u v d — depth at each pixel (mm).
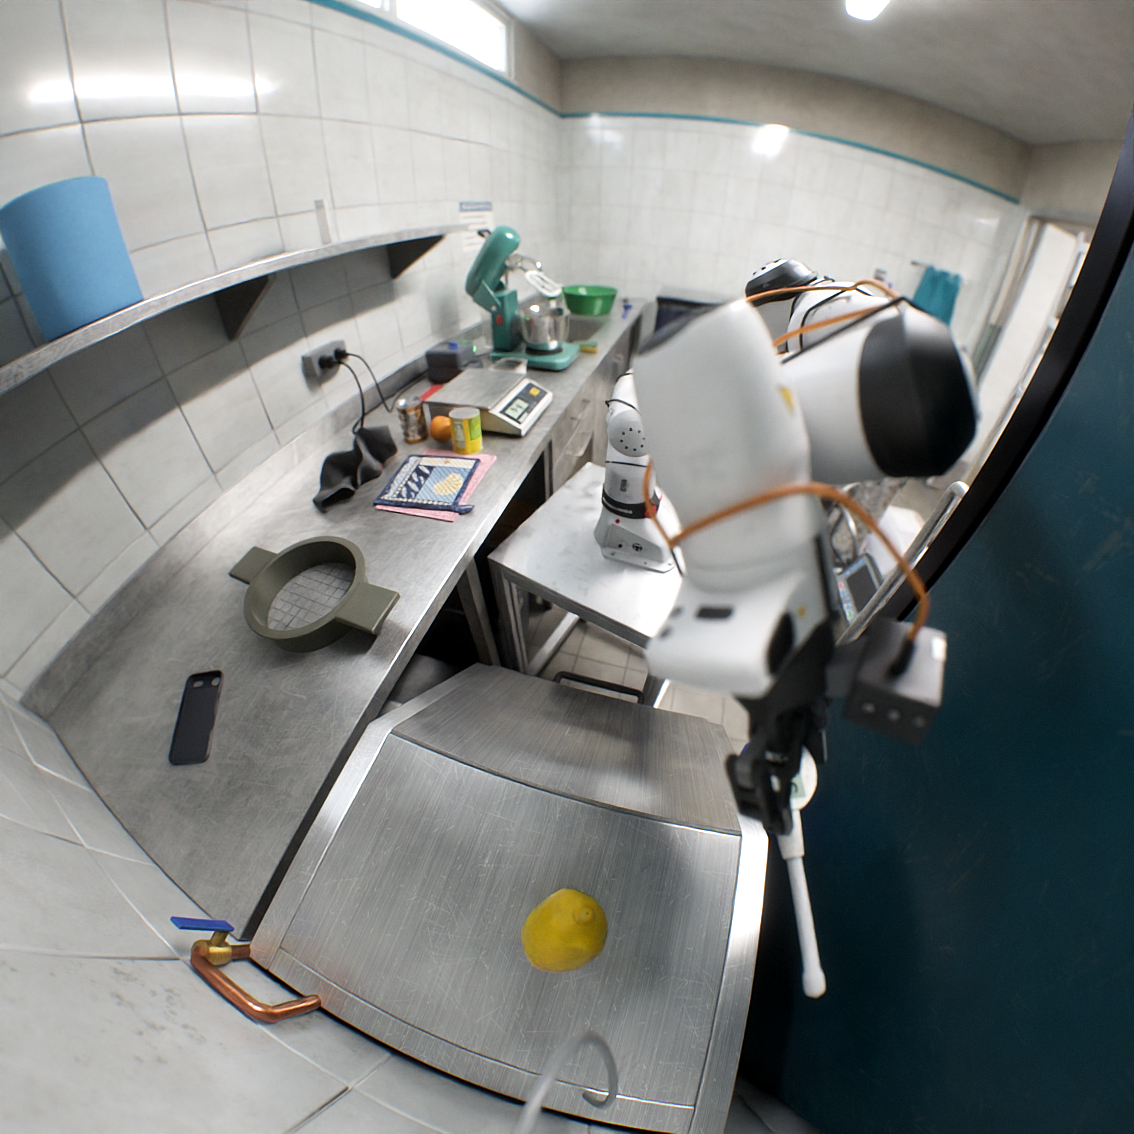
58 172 242
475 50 1103
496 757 461
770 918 450
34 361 240
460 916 315
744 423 174
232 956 221
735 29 1105
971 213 1520
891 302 186
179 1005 125
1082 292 169
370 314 1117
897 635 195
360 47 636
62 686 419
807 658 203
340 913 298
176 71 318
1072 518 190
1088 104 528
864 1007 206
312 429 1006
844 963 265
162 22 236
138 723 432
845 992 239
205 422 697
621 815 403
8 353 280
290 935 268
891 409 173
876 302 284
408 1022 228
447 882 339
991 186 1365
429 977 265
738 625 178
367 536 780
